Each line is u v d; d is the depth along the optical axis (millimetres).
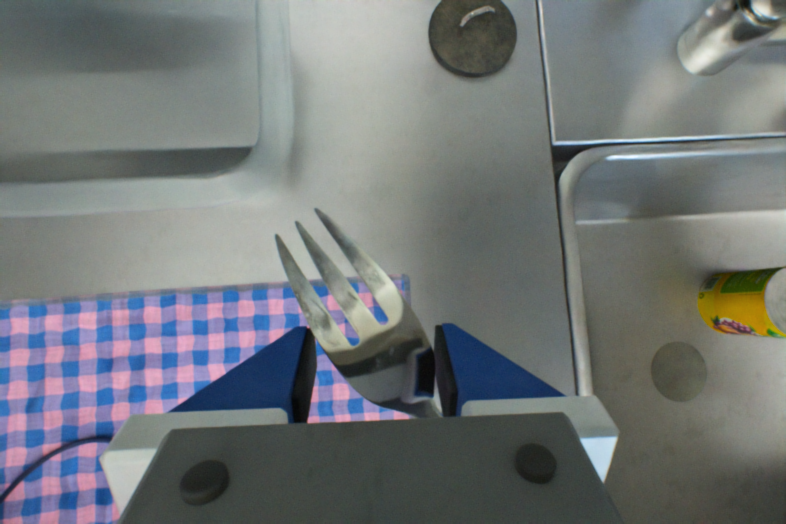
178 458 65
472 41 306
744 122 325
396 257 294
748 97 327
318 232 291
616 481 529
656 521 528
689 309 558
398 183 299
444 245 297
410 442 70
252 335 280
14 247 275
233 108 294
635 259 558
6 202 277
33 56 287
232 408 96
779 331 460
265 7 303
